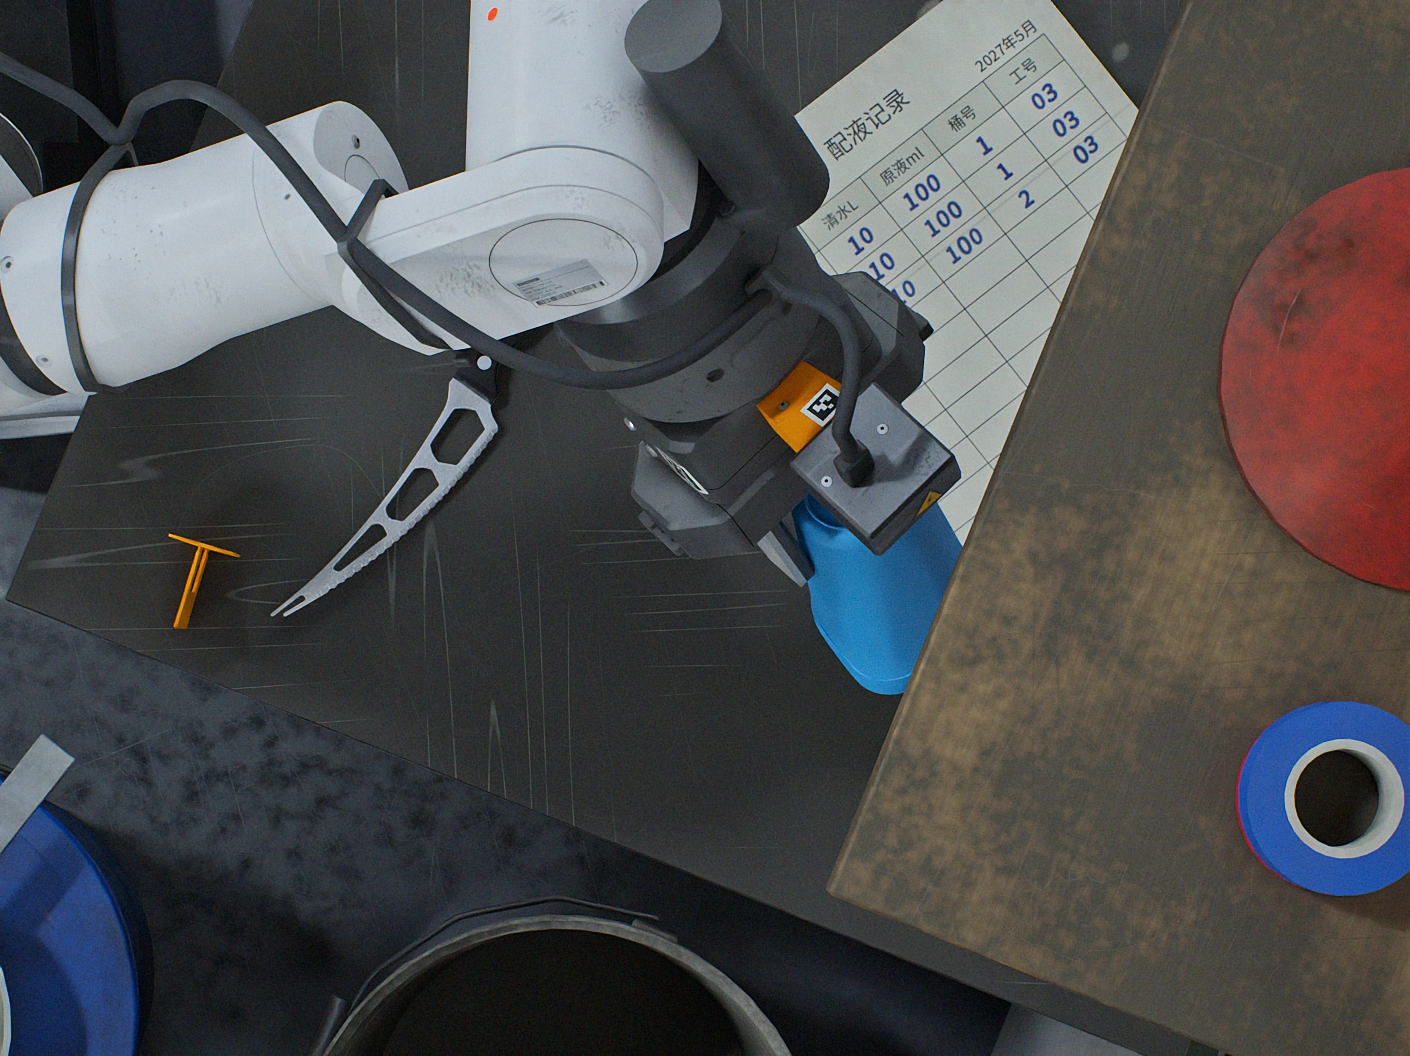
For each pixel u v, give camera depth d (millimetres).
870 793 1326
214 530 1923
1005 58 1932
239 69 1932
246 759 2736
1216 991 1325
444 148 1933
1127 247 1335
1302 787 1329
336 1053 2383
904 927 1923
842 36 1939
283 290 1375
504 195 1301
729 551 1485
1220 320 1334
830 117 1929
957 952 1923
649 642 1926
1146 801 1327
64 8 2562
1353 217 1316
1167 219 1335
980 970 1923
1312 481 1309
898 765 1326
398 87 1934
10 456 2741
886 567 1526
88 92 2568
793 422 1426
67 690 2735
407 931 2734
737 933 2739
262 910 2732
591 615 1926
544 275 1326
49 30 2561
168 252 1377
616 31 1337
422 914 2735
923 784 1326
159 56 2754
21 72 1409
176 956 2730
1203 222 1335
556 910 2737
